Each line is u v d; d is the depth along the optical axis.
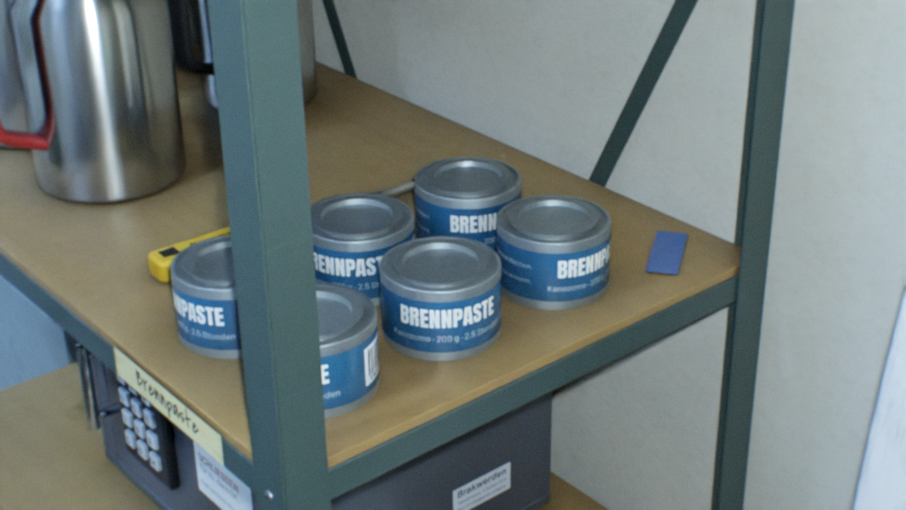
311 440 0.841
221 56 0.732
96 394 1.409
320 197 1.205
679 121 1.149
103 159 1.176
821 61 1.018
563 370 0.982
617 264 1.086
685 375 1.239
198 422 0.916
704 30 1.097
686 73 1.126
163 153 1.206
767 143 1.041
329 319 0.909
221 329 0.957
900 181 0.997
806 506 1.171
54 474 1.421
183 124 1.361
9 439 1.478
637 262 1.089
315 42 1.550
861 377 1.081
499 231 1.028
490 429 1.267
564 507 1.360
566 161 1.276
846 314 1.073
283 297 0.786
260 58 0.719
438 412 0.913
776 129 1.042
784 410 1.157
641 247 1.111
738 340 1.111
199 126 1.356
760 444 1.191
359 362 0.897
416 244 0.996
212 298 0.947
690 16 1.104
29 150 1.307
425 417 0.906
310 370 0.820
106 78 1.146
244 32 0.707
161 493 1.349
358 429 0.889
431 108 1.416
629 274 1.071
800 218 1.079
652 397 1.284
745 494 1.226
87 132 1.163
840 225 1.051
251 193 0.754
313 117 1.373
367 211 1.055
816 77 1.026
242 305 0.805
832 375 1.104
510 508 1.328
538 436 1.317
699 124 1.132
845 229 1.049
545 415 1.313
